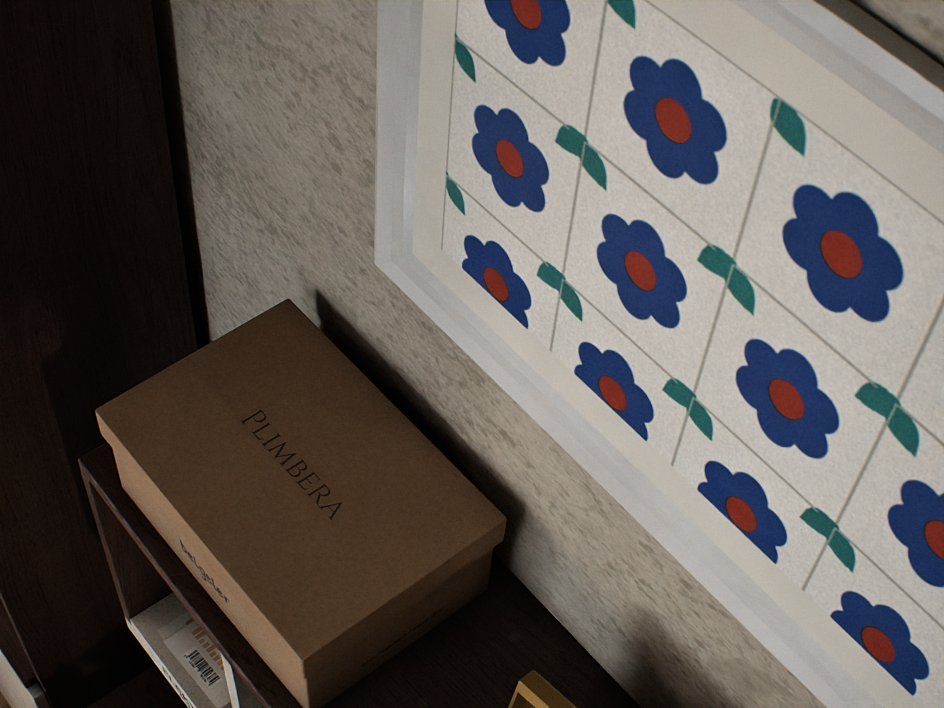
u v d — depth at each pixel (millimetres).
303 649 1010
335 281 1188
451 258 981
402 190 976
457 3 816
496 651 1144
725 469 834
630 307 831
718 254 738
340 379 1166
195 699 1401
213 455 1111
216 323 1503
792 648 857
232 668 1151
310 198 1146
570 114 783
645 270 800
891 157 602
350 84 993
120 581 1392
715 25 651
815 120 630
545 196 846
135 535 1192
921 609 743
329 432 1132
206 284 1466
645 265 798
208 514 1076
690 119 701
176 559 1179
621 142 758
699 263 756
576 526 1052
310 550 1062
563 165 814
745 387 777
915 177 597
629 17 699
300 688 1074
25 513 1518
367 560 1060
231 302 1430
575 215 830
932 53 565
